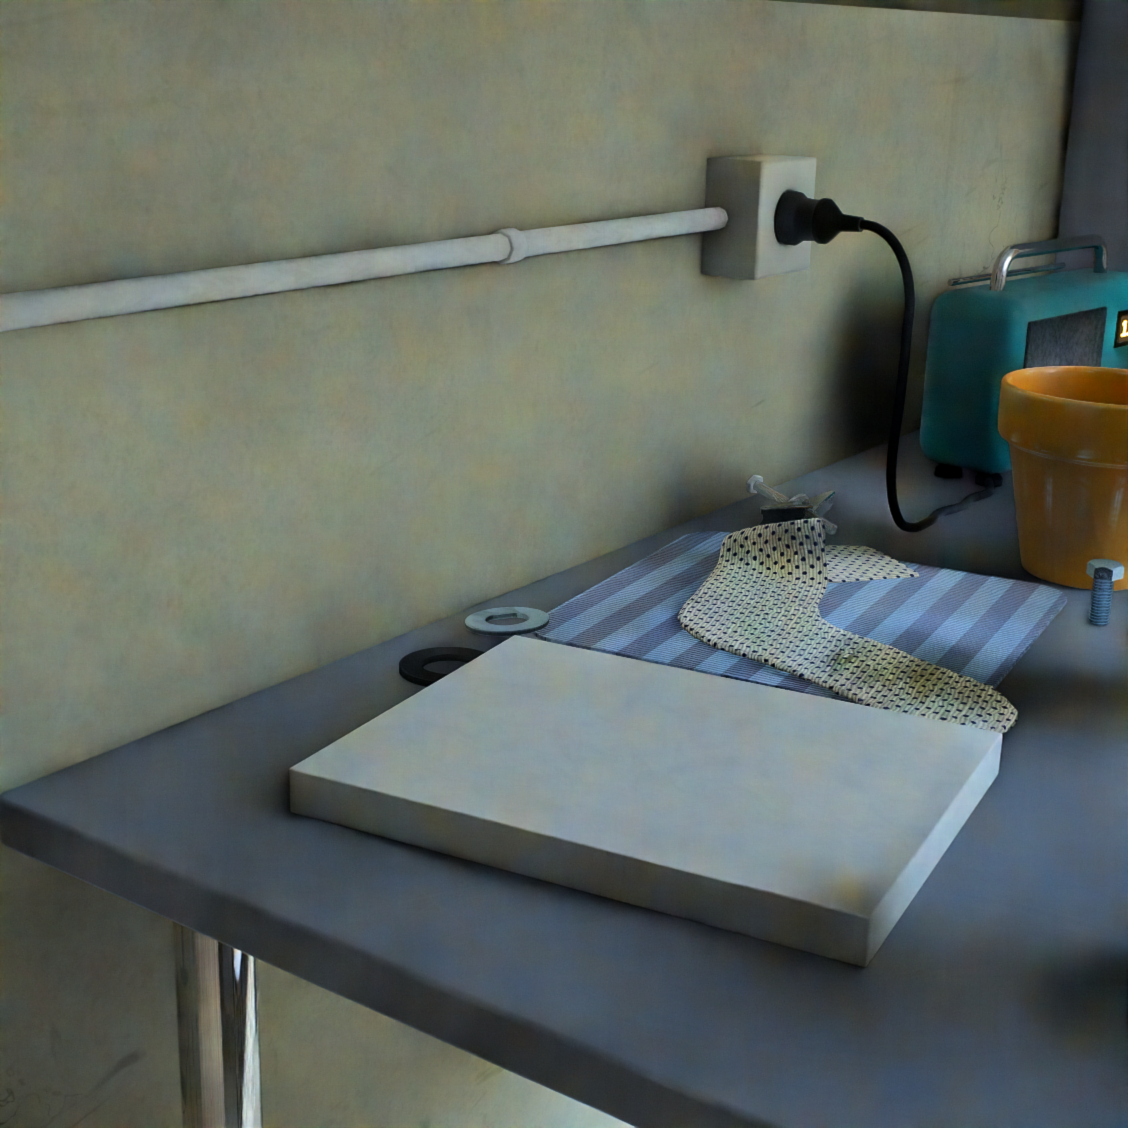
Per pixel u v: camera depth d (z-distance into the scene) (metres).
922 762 0.790
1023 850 0.754
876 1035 0.610
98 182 0.778
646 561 1.150
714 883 0.676
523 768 0.772
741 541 1.141
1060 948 0.672
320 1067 1.041
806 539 1.111
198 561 0.875
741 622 1.024
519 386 1.075
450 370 1.015
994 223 1.669
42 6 0.736
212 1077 0.822
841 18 1.331
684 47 1.156
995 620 1.050
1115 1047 0.606
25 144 0.742
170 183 0.813
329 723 0.873
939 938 0.678
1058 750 0.863
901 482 1.387
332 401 0.935
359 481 0.967
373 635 1.003
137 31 0.780
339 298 0.924
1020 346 1.333
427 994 0.640
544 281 1.076
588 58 1.069
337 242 0.915
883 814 0.735
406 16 0.925
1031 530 1.129
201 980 0.806
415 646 0.986
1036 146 1.721
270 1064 1.001
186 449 0.854
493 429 1.061
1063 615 1.070
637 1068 0.588
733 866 0.685
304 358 0.911
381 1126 1.106
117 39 0.772
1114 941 0.679
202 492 0.868
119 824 0.756
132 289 0.783
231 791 0.792
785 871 0.682
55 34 0.744
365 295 0.941
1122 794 0.814
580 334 1.120
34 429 0.775
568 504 1.146
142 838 0.744
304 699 0.903
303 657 0.956
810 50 1.300
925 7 1.450
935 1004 0.631
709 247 1.222
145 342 0.819
